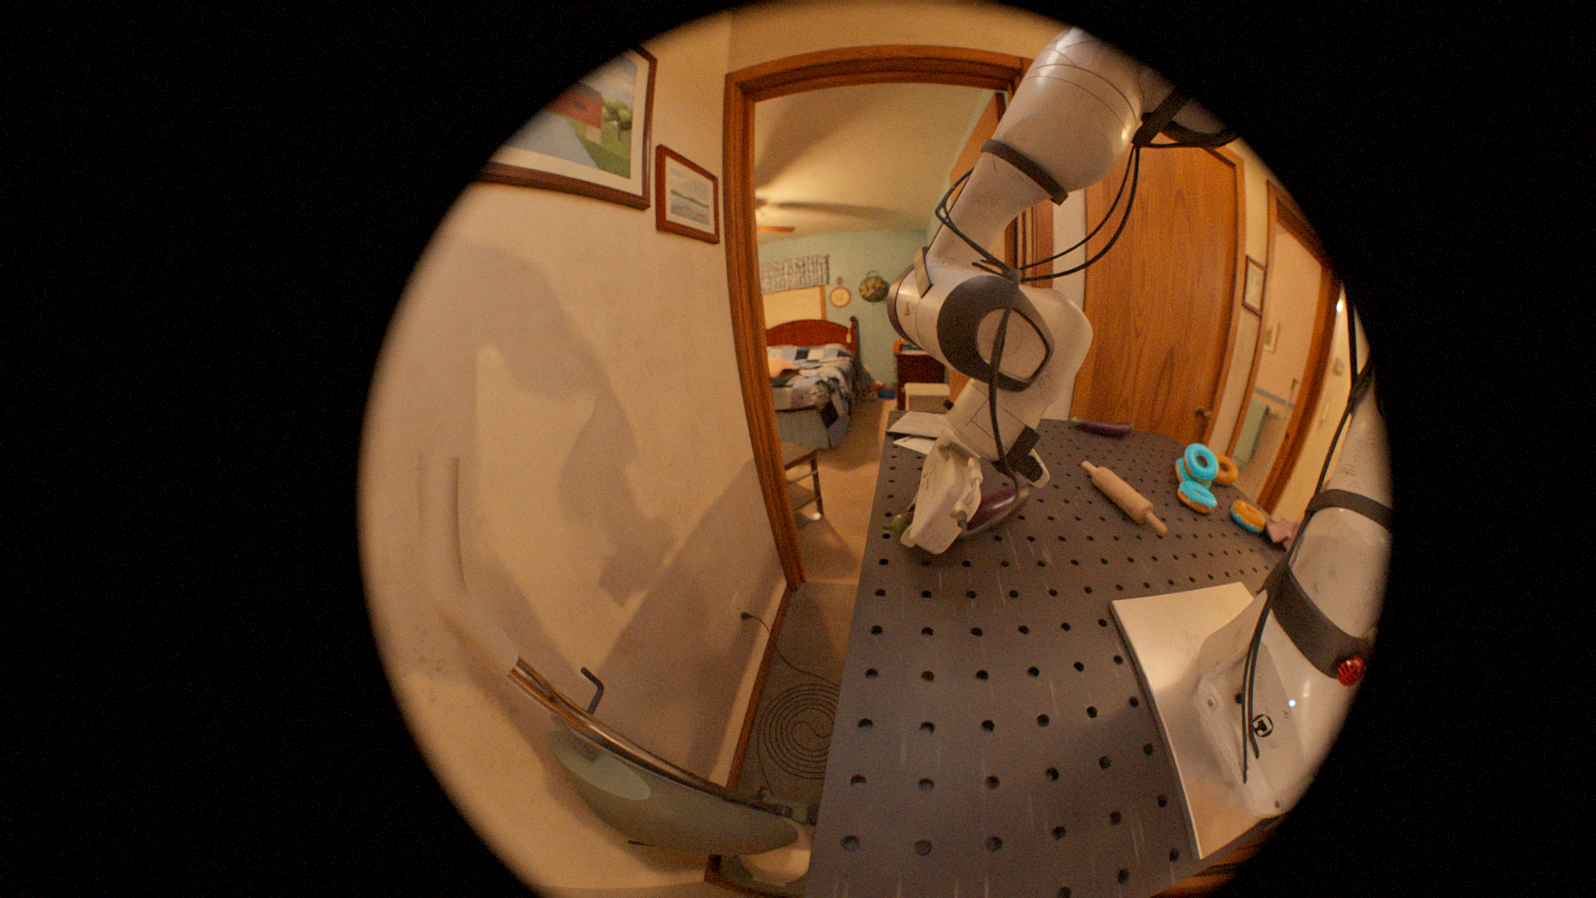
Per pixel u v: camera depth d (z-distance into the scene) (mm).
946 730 214
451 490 84
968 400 300
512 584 230
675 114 271
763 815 386
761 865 421
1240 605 233
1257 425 1228
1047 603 317
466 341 134
